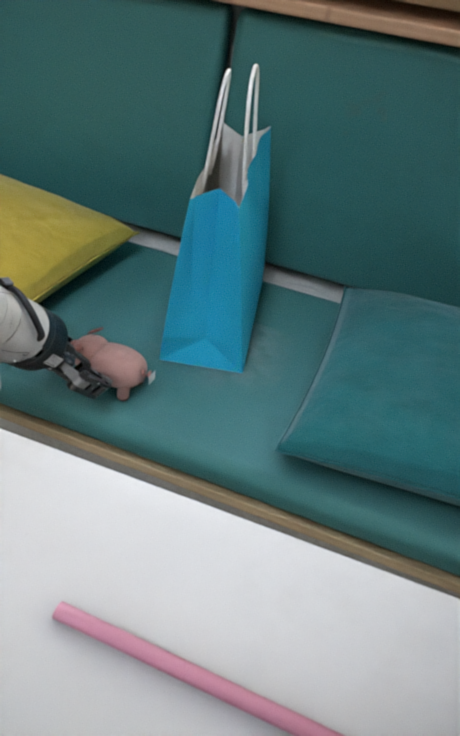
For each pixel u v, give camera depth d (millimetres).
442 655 450
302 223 1145
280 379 997
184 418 937
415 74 937
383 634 458
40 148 1262
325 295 1207
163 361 1013
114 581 476
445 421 824
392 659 447
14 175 1326
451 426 820
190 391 973
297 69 995
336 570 490
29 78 1180
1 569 479
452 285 1107
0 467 539
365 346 914
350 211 1098
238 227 843
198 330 979
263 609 467
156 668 430
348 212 1100
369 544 870
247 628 457
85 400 953
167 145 1155
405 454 812
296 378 1000
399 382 862
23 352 776
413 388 855
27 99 1208
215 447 905
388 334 925
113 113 1158
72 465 543
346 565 493
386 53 935
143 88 1108
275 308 1108
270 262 1220
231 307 935
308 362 1024
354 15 906
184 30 1024
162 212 1243
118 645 436
